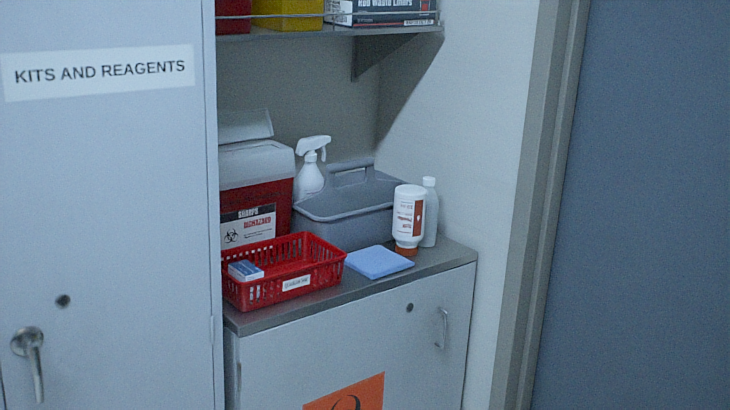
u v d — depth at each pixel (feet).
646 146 5.091
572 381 6.005
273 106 6.185
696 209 4.886
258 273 5.063
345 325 5.379
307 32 5.094
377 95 6.865
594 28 5.244
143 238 4.127
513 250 5.816
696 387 5.126
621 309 5.500
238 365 4.847
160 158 4.044
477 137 5.954
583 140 5.492
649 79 4.981
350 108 6.720
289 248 5.995
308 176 6.132
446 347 6.246
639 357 5.452
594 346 5.763
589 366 5.838
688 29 4.705
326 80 6.452
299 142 6.062
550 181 5.608
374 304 5.509
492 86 5.727
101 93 3.728
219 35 4.716
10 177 3.573
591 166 5.478
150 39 3.805
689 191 4.902
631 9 4.992
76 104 3.667
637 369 5.485
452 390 6.496
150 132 3.961
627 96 5.136
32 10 3.409
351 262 5.705
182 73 3.973
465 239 6.285
